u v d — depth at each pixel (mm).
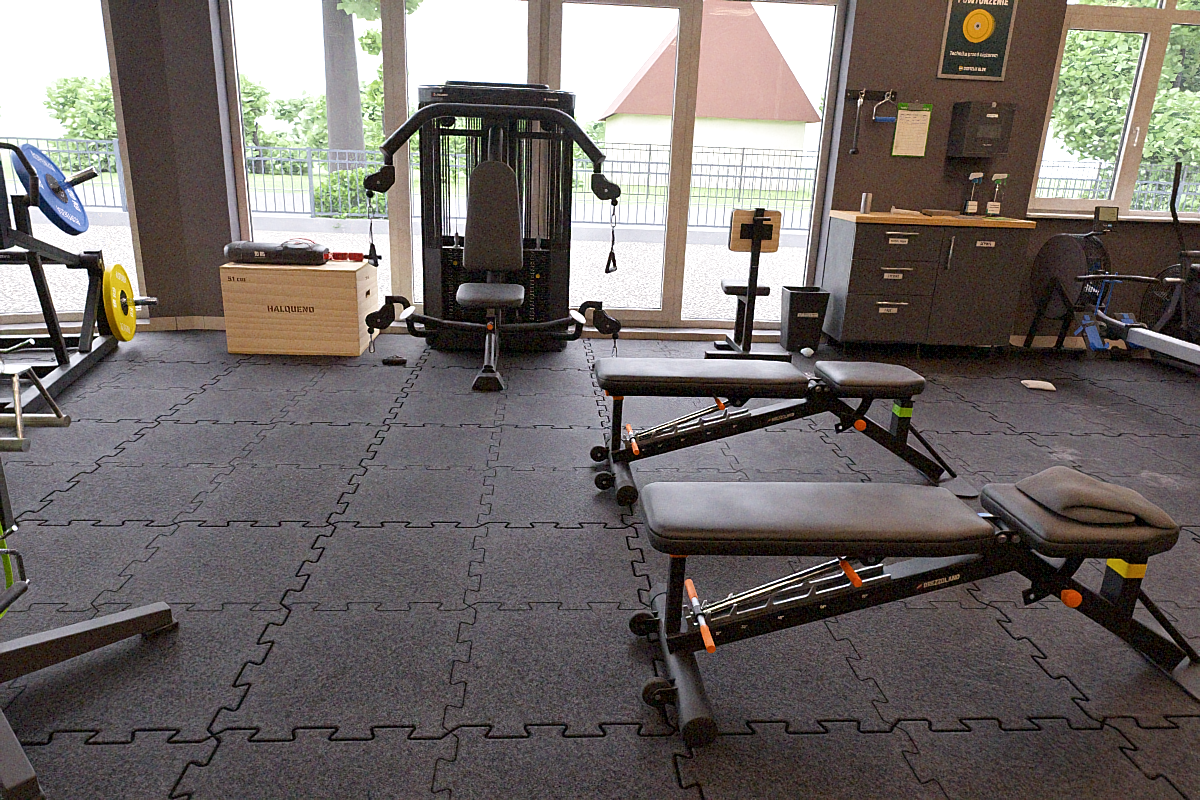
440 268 4780
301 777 1599
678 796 1589
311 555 2450
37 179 3488
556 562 2467
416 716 1781
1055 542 1770
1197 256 4947
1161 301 5388
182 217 5021
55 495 2782
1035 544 1810
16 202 3744
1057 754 1743
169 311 5146
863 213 5043
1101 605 1968
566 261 4878
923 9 4938
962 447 3608
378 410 3791
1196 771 1710
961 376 4812
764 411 3080
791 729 1787
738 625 1914
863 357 5179
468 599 2247
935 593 2376
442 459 3235
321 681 1884
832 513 1812
